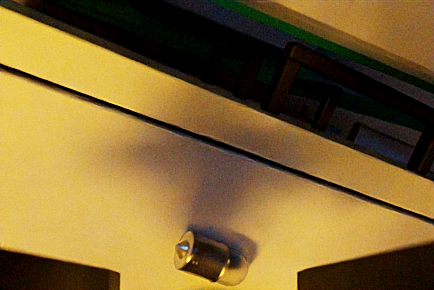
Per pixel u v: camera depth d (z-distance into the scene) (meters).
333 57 1.144
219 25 0.809
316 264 0.190
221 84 1.072
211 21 0.792
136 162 0.155
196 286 0.175
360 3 0.129
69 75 0.145
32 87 0.139
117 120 0.150
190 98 0.158
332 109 0.364
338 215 0.187
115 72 0.149
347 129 0.935
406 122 0.664
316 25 0.128
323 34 0.137
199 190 0.165
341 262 0.095
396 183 0.196
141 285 0.168
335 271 0.098
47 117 0.143
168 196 0.162
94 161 0.151
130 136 0.152
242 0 0.128
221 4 0.157
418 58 0.140
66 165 0.148
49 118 0.143
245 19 0.793
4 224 0.147
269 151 0.173
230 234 0.174
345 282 0.093
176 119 0.159
